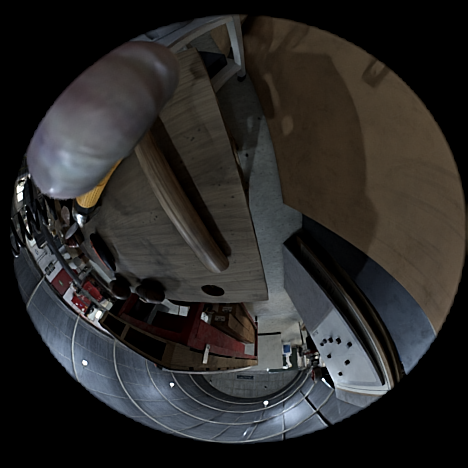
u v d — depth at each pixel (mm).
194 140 98
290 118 397
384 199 188
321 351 586
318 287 615
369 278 334
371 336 207
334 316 462
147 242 174
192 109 80
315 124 300
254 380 5312
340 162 293
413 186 88
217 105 78
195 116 84
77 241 175
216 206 134
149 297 215
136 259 204
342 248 518
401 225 148
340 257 544
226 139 97
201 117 85
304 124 348
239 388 4653
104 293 2513
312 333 769
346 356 283
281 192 840
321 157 365
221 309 1133
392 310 170
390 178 148
